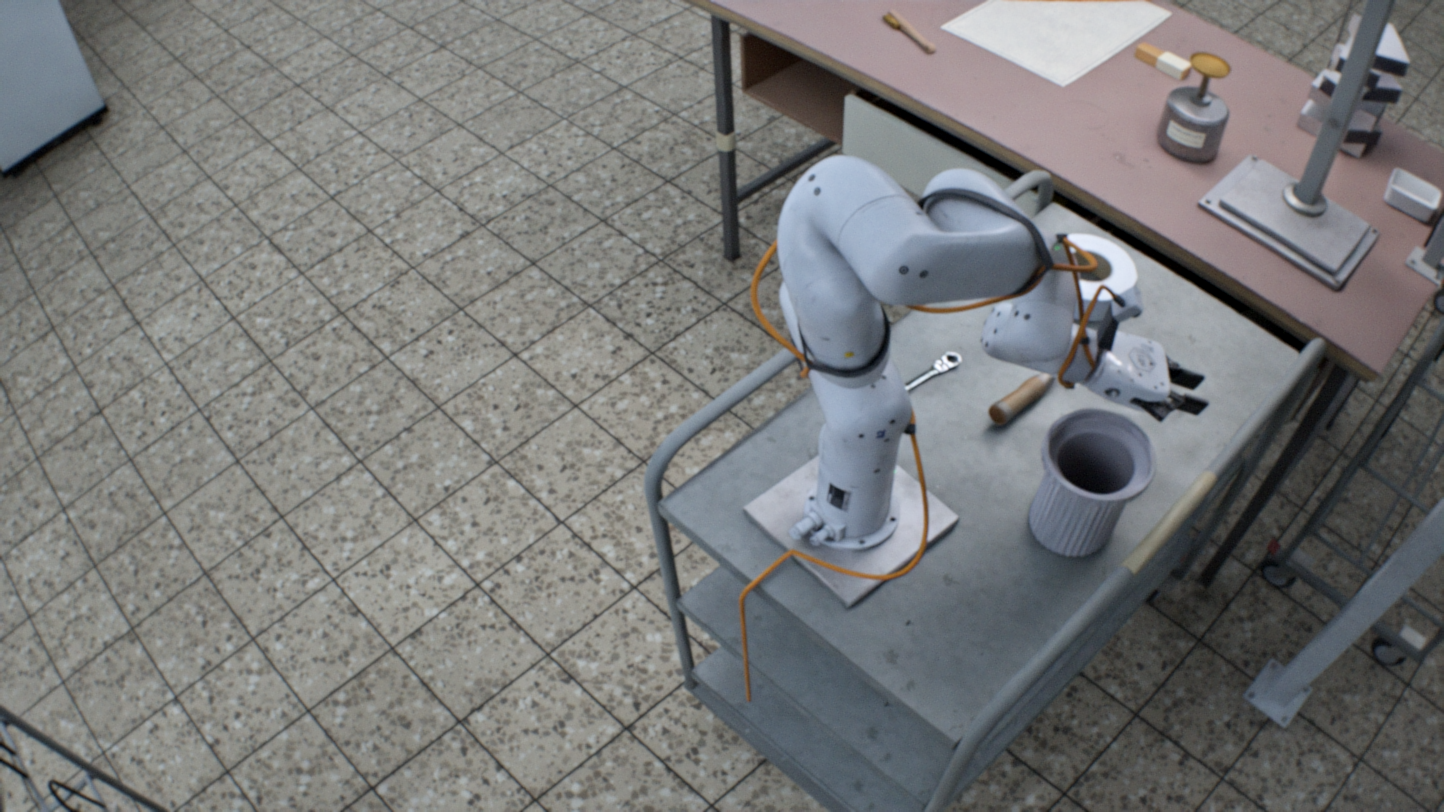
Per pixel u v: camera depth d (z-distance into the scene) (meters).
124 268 3.141
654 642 2.349
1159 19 2.234
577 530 2.527
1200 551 2.160
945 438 1.575
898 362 1.663
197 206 3.309
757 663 1.703
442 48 3.803
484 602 2.411
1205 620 2.336
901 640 1.381
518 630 2.368
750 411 2.730
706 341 2.873
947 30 2.179
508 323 2.929
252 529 2.532
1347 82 1.561
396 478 2.623
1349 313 1.680
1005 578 1.432
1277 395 1.488
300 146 3.473
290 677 2.286
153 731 2.185
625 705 2.257
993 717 1.229
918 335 1.696
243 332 2.941
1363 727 2.138
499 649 2.339
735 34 3.779
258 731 2.200
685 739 2.208
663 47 3.736
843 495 1.361
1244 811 2.045
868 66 2.098
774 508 1.487
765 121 3.447
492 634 2.362
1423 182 1.835
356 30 3.935
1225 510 2.021
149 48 4.020
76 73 3.433
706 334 2.888
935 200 1.053
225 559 2.477
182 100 3.726
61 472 2.642
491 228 3.165
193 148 3.517
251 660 2.310
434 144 3.433
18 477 2.632
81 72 3.448
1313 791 2.056
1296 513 2.502
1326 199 1.818
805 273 1.050
